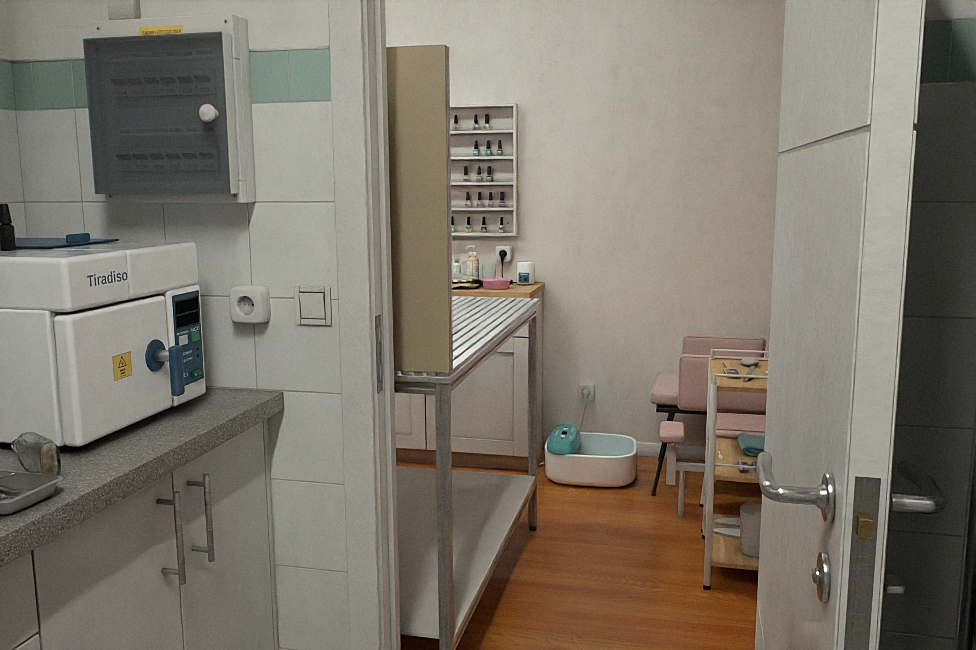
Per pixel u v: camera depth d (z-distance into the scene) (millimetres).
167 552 1510
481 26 4091
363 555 1846
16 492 1241
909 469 920
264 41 1727
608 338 4183
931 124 1465
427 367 1987
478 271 4186
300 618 1921
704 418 4134
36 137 1886
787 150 1401
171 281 1627
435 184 1914
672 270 4059
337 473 1841
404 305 1976
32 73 1865
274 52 1725
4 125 1858
